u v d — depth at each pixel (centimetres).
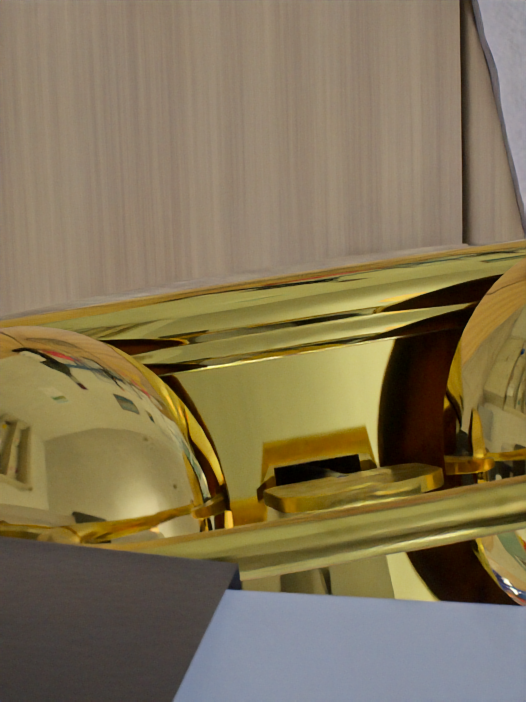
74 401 10.7
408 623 6.5
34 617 6.0
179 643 5.8
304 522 8.9
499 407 11.1
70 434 10.6
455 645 6.3
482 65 42.1
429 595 12.4
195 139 36.6
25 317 12.4
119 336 12.1
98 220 35.3
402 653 6.2
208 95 36.7
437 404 12.5
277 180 38.3
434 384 12.5
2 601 6.1
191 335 12.1
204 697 5.7
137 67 35.3
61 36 34.0
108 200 35.4
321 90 38.8
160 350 12.1
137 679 5.4
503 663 6.1
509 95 42.6
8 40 33.2
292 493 11.1
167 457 10.7
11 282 34.1
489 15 41.7
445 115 41.6
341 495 10.7
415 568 12.4
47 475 10.5
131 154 35.6
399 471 11.4
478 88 42.2
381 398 12.4
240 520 12.2
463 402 11.4
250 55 37.2
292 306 12.1
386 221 40.8
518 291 11.5
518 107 42.9
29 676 5.3
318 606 6.6
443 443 11.5
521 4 42.4
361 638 6.3
